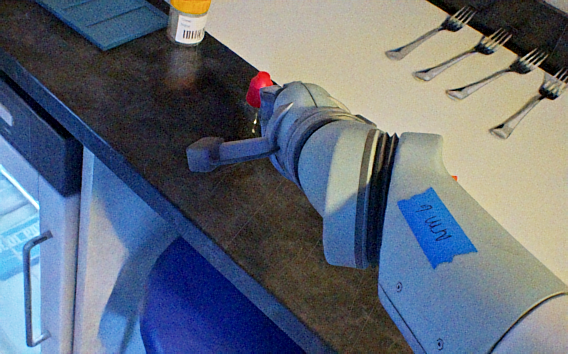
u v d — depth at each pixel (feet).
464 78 2.663
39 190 2.492
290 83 1.704
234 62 2.383
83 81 2.112
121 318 3.186
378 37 2.748
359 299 1.723
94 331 3.055
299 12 2.750
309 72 2.440
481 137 2.385
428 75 2.583
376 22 2.839
